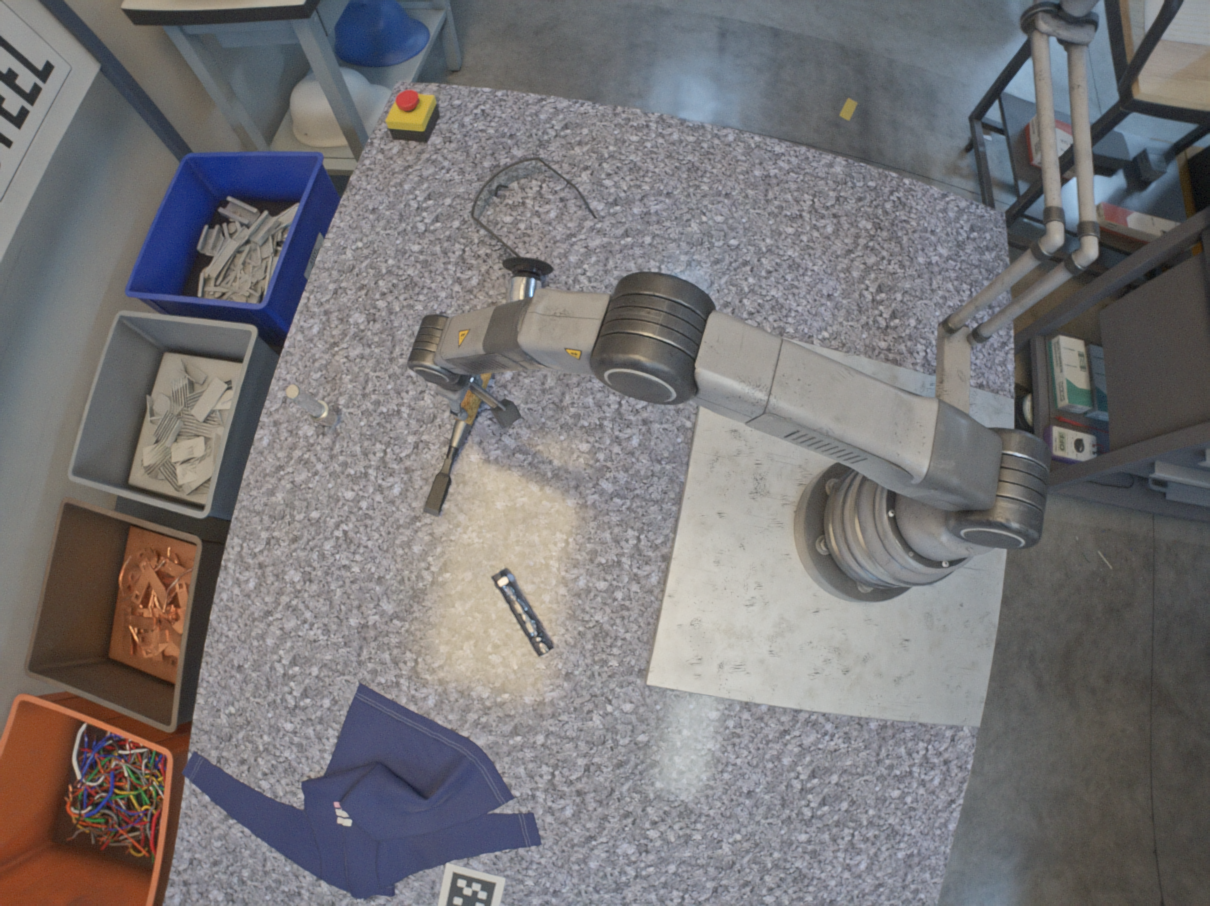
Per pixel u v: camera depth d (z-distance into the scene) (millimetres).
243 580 854
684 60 1974
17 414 943
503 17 2019
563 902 759
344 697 821
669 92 1936
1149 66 1058
